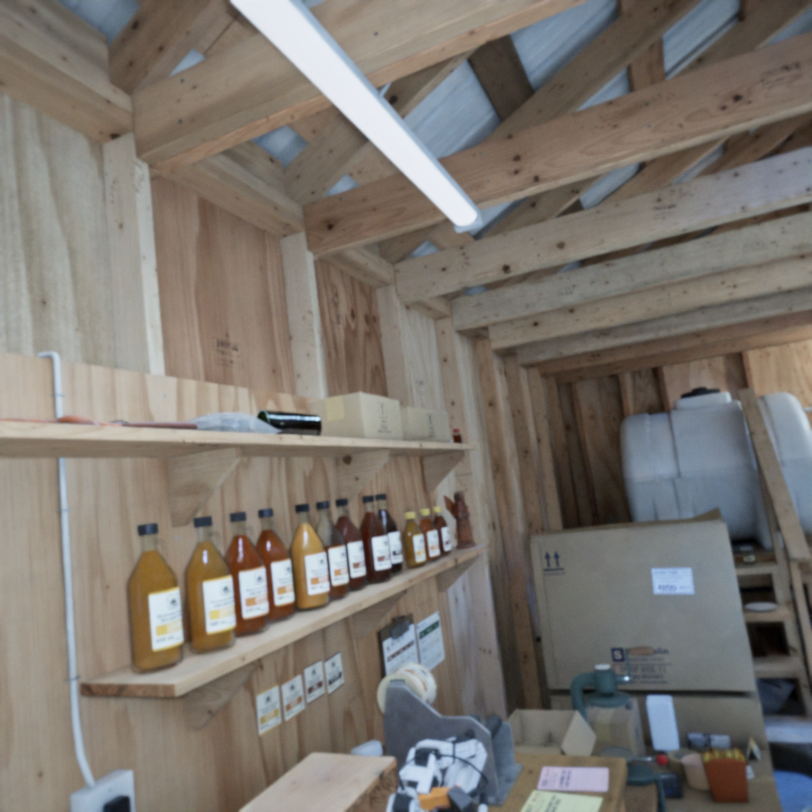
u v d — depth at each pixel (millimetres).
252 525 1391
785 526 3118
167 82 1242
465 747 1125
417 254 2863
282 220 1759
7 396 931
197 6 1223
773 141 3594
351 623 1698
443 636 2246
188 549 1207
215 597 1053
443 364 2981
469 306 2947
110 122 1240
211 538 1268
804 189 1878
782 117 1415
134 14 1293
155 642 958
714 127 1424
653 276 2626
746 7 2506
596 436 5265
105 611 1021
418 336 2794
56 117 1204
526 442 4057
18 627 890
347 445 1447
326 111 1790
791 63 1358
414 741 1453
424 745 1086
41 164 1169
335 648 1608
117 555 1059
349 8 1079
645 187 3261
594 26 2168
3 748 846
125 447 956
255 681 1317
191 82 1216
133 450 1007
